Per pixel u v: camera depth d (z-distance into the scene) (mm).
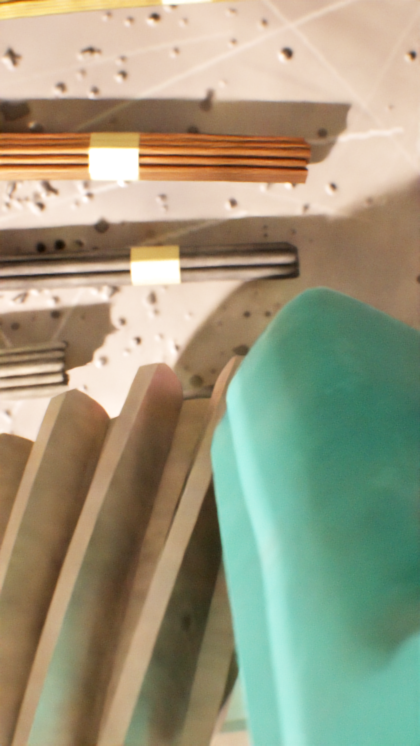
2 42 346
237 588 50
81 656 65
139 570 72
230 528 55
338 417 50
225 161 348
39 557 74
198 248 365
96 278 364
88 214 368
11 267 363
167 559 67
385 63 349
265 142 349
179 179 356
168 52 348
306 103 354
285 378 56
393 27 345
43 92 352
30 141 348
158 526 75
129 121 356
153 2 334
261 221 369
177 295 379
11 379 371
